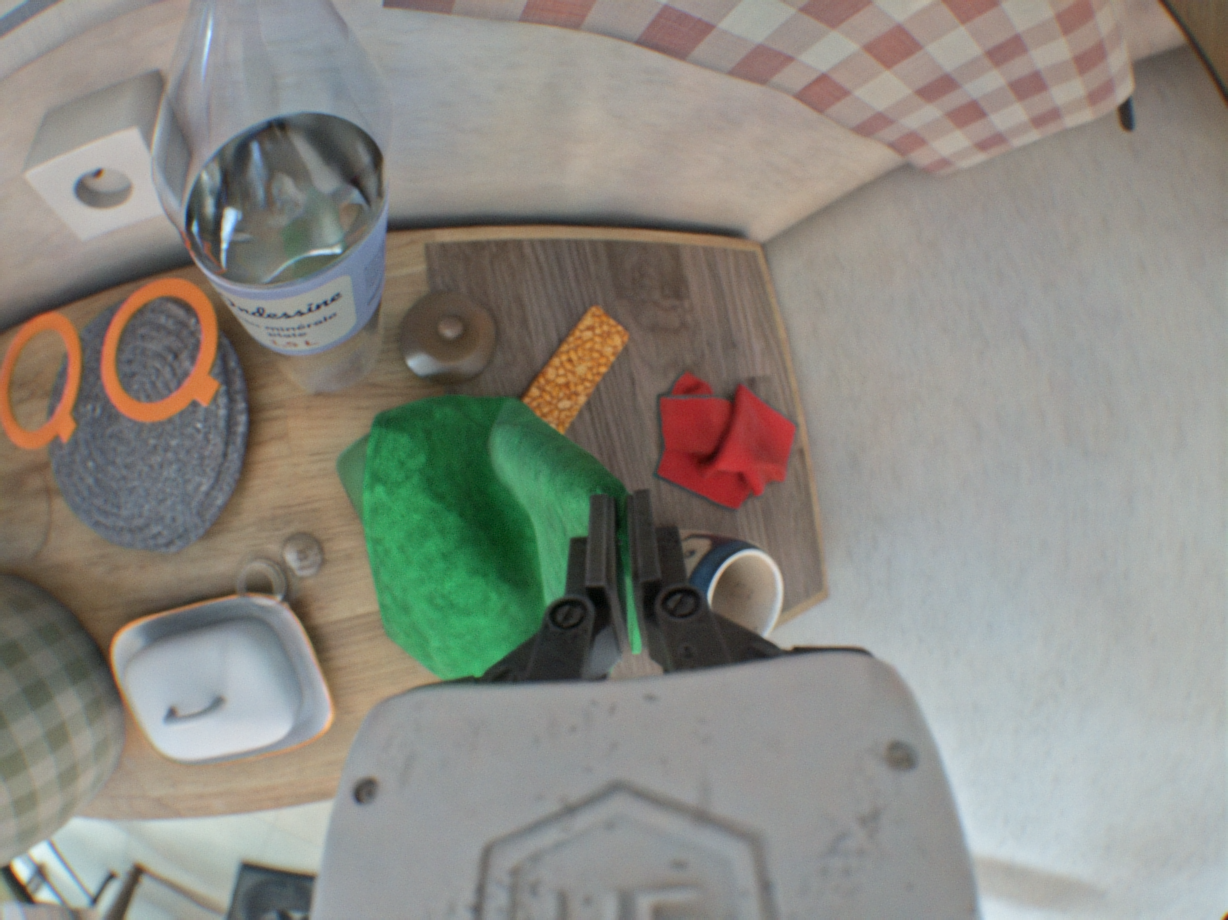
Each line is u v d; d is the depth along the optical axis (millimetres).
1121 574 240
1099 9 57
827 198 450
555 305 391
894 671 64
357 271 165
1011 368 329
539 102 249
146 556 227
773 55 151
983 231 317
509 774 57
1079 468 279
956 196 329
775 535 485
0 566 141
